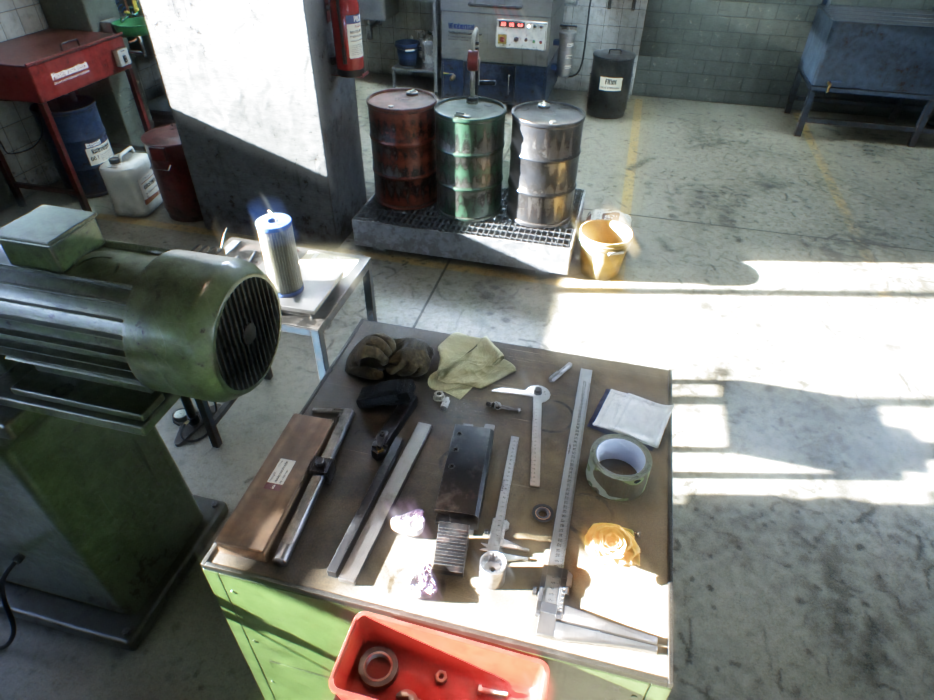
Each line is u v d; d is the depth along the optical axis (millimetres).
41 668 1832
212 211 3807
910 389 2833
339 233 3737
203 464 2440
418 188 3651
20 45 3790
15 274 1219
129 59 4084
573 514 1085
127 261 1223
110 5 4237
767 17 5491
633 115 5698
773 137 5304
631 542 989
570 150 3314
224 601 1065
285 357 2954
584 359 1414
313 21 3027
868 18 4913
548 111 3385
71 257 1208
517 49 5288
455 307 3292
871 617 1986
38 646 1882
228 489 2347
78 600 1903
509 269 3594
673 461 2482
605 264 3427
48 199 4220
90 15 4096
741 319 3239
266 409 2681
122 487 1793
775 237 3932
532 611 946
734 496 2351
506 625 929
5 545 1771
